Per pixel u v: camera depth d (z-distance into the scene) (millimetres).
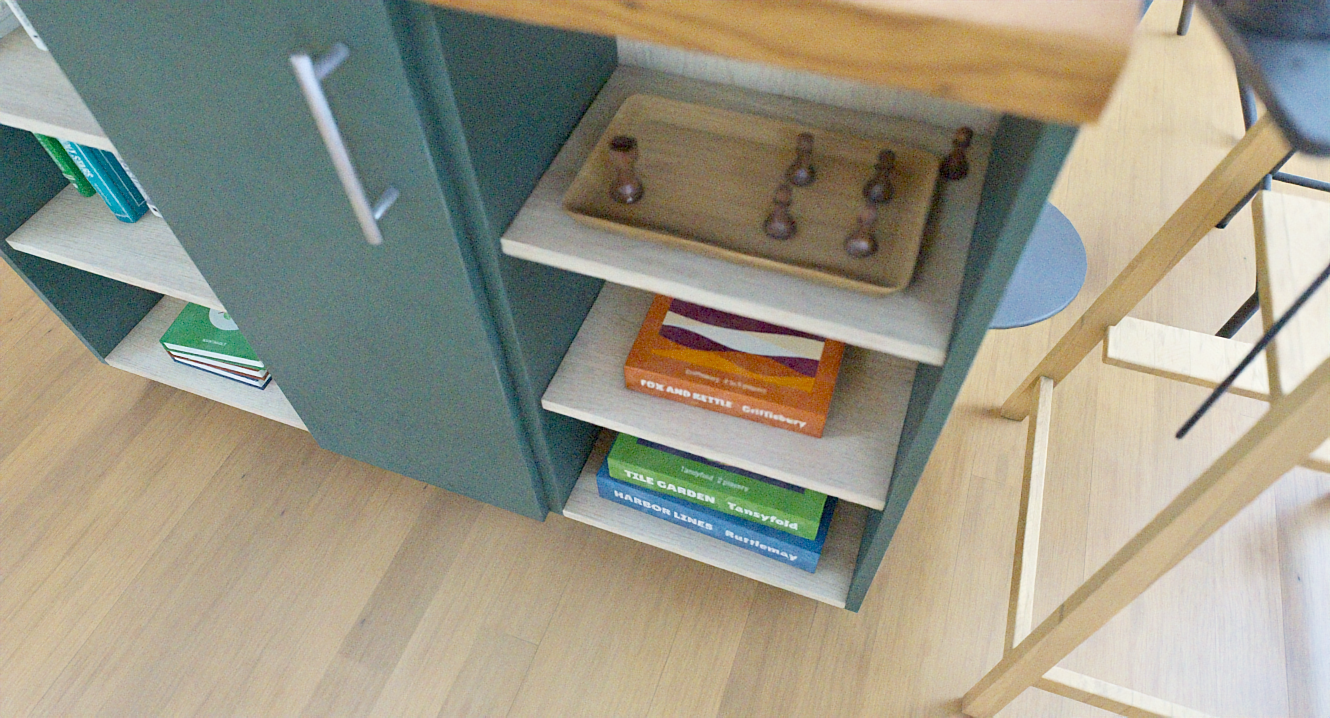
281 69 611
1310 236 768
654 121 812
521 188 746
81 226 1119
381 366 935
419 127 608
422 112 604
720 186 754
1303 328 705
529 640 1124
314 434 1179
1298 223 779
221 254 863
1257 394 997
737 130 794
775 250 705
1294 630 1109
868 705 1065
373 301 828
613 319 1000
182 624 1149
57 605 1169
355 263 784
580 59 790
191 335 1235
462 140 632
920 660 1097
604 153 771
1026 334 1413
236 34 598
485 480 1089
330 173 689
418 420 1015
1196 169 1648
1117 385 1347
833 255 700
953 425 1310
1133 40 378
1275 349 695
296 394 1087
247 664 1114
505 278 765
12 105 865
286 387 1080
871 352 962
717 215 732
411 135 617
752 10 423
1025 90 406
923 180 740
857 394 927
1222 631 1110
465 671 1102
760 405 879
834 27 415
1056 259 1489
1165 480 1244
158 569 1198
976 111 784
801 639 1116
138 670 1113
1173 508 705
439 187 654
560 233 733
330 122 574
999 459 1272
